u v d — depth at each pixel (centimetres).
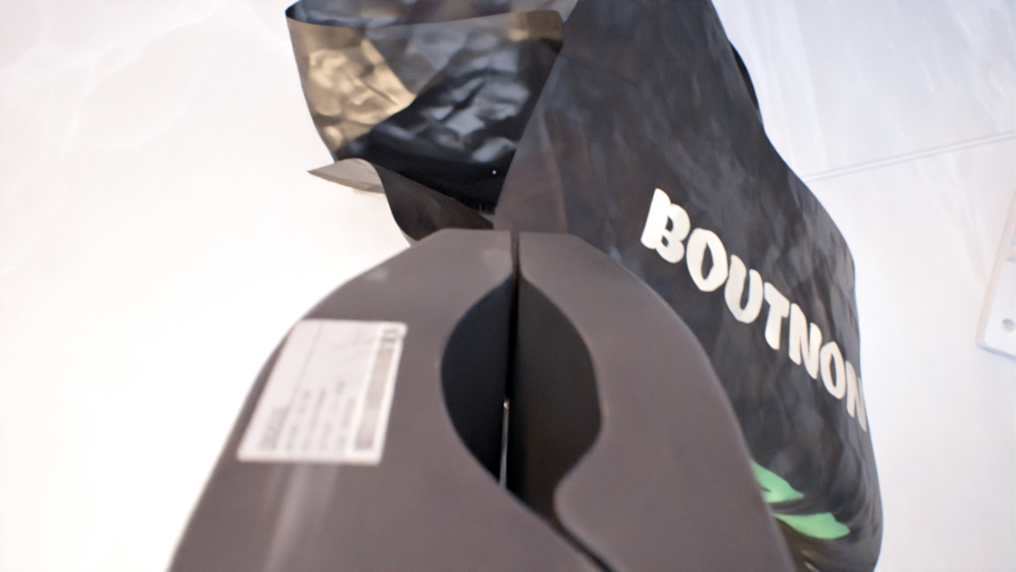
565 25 20.2
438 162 24.9
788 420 20.5
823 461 20.9
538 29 22.5
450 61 23.4
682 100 22.0
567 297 11.0
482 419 12.7
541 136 18.3
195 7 32.4
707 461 7.9
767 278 22.0
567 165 18.4
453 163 24.8
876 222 29.6
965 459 27.7
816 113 30.7
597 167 18.9
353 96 23.9
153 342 29.4
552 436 12.0
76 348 29.4
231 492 7.2
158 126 31.3
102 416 28.8
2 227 30.5
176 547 6.7
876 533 23.1
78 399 29.0
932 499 27.4
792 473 20.3
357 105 24.0
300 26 23.1
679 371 9.2
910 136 30.3
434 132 24.3
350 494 7.3
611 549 6.9
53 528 28.0
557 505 7.3
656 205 19.8
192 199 30.6
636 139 20.3
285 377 8.7
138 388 29.0
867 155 30.2
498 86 23.8
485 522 7.1
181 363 29.2
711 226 21.0
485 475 7.6
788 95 30.9
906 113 30.6
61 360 29.3
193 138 31.1
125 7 32.5
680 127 21.7
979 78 30.8
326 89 24.0
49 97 31.7
